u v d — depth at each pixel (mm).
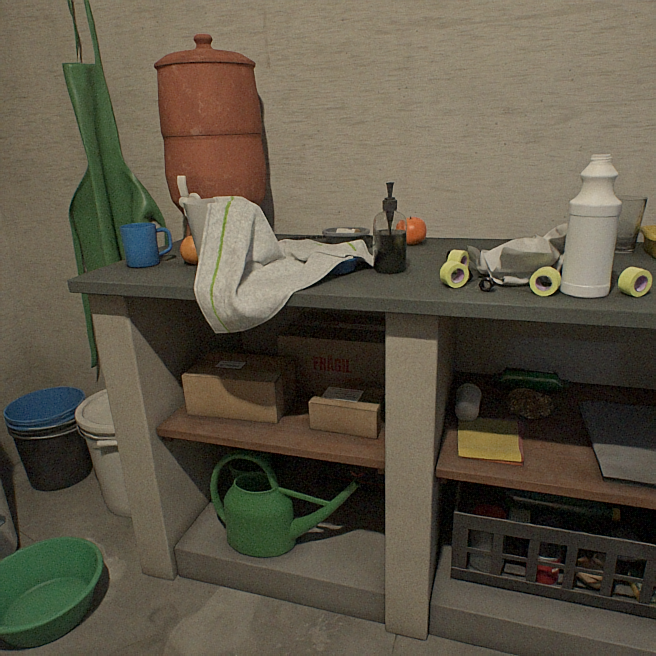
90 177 1694
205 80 1221
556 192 1336
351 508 1559
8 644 1290
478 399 1317
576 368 1468
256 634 1292
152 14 1484
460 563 1276
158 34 1498
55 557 1466
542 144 1309
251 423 1326
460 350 1548
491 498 1567
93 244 1794
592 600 1203
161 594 1415
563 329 1443
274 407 1304
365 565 1353
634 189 1284
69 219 1747
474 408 1272
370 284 1039
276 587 1371
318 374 1444
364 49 1355
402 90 1361
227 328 1080
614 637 1141
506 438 1205
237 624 1320
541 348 1478
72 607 1257
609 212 856
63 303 1930
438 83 1332
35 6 1578
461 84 1317
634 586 1230
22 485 1885
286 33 1397
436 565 1347
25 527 1679
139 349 1242
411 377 1039
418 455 1093
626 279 901
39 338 2023
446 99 1339
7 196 1843
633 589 1235
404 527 1164
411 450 1094
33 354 2052
